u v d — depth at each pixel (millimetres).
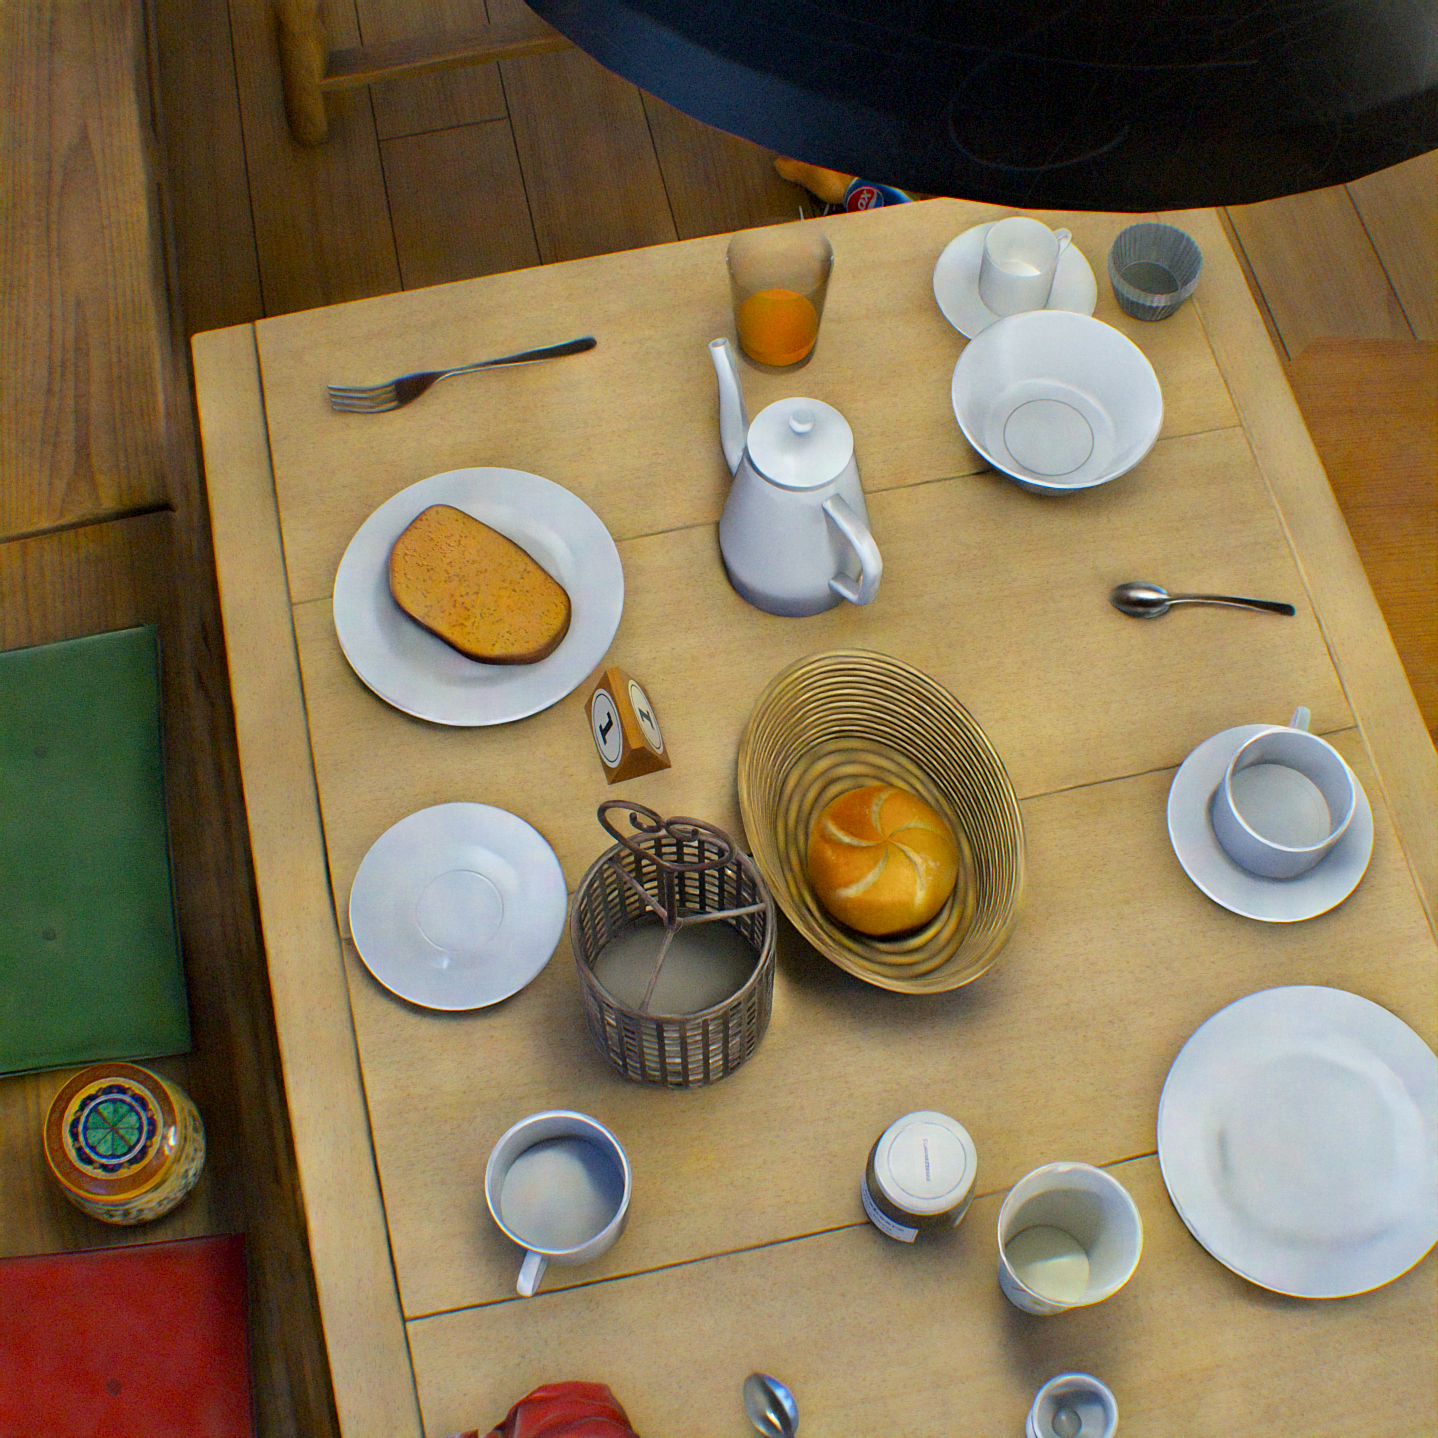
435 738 1410
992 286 1537
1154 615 1449
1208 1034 1304
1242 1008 1311
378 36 2696
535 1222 1251
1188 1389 1223
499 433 1518
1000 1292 1250
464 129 2623
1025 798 1399
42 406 1885
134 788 1683
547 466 1506
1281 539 1487
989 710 1424
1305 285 2531
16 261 1960
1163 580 1471
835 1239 1264
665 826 1076
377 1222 1264
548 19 556
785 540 1373
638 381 1539
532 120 2631
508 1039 1318
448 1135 1289
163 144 2498
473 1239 1261
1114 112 514
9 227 1979
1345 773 1329
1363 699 1431
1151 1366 1229
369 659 1415
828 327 1563
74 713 1709
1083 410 1517
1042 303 1553
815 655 1355
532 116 2634
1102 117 514
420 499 1472
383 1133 1289
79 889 1639
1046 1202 1226
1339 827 1311
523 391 1534
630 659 1438
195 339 1554
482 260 2530
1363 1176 1275
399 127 2625
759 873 1223
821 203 2568
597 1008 1224
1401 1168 1275
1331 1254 1245
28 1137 1583
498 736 1411
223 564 1468
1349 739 1417
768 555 1390
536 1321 1239
